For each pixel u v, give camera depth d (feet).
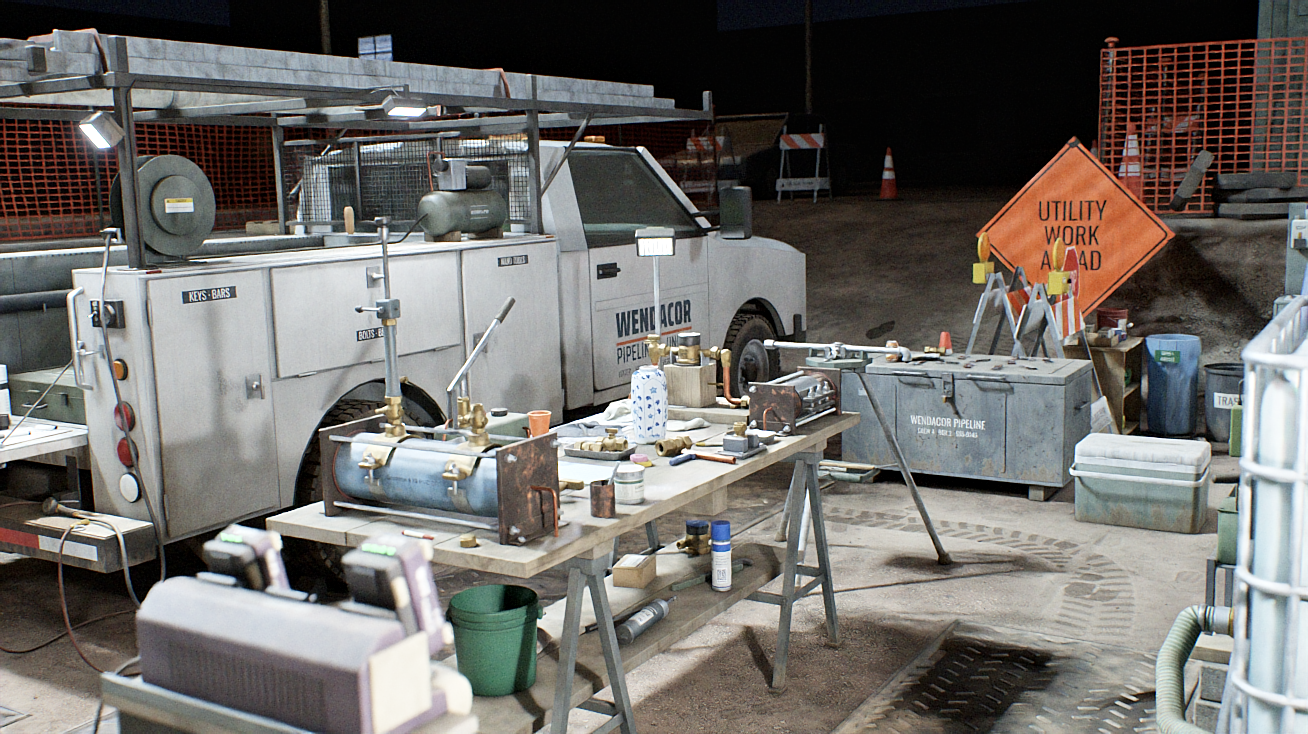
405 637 4.501
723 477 11.985
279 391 16.071
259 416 15.722
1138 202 26.675
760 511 21.208
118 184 14.880
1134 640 15.036
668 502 11.117
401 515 10.449
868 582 17.428
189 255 21.161
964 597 16.710
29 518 14.947
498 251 19.607
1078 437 21.901
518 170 21.478
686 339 14.789
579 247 21.723
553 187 21.430
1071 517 20.394
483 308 19.367
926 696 13.553
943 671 14.225
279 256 16.599
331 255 16.711
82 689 14.459
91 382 14.945
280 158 23.848
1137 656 14.512
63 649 15.744
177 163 15.116
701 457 12.613
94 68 14.415
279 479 16.149
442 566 18.720
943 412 22.024
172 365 14.586
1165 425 26.013
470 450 10.185
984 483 22.759
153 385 14.466
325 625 4.376
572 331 21.621
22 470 16.812
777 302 28.503
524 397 20.381
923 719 12.994
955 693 13.607
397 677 4.322
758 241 27.922
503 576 18.105
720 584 13.733
